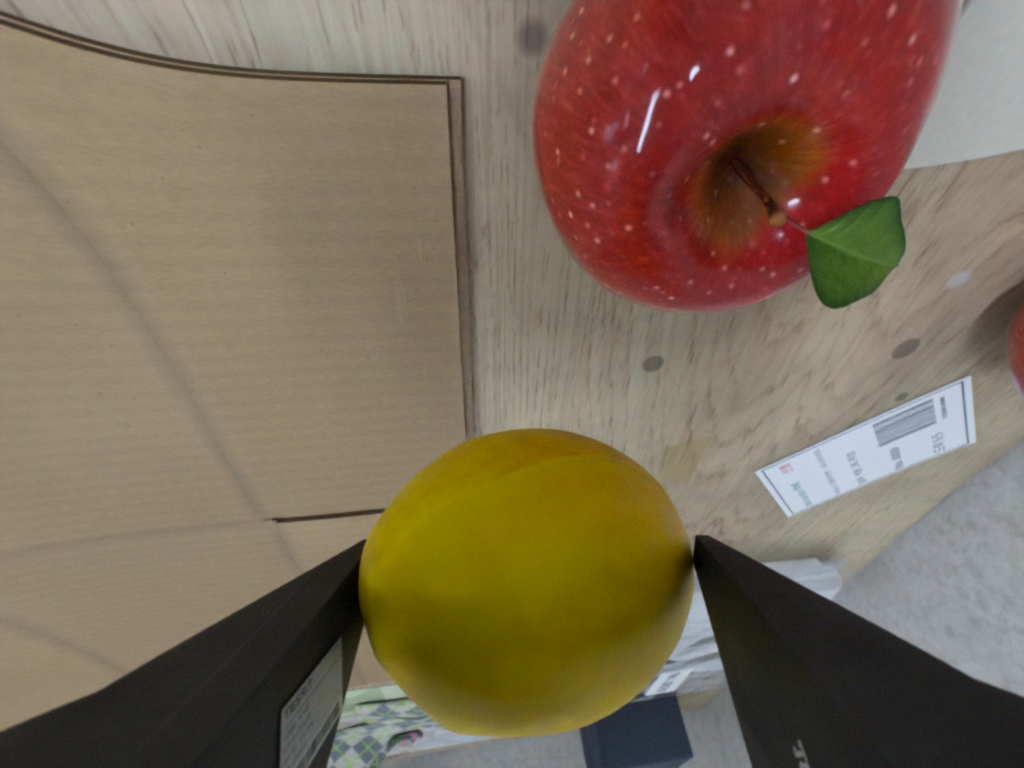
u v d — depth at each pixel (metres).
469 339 0.205
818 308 0.226
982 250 0.217
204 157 0.142
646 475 0.104
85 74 0.129
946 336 0.252
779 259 0.112
